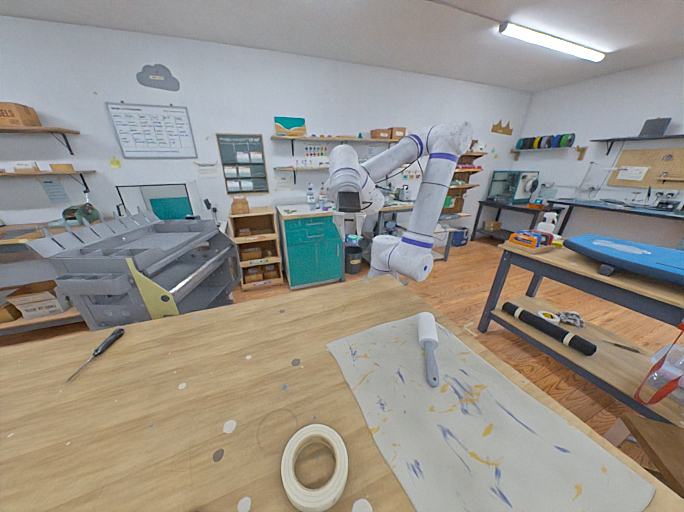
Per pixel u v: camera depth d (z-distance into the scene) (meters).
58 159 1.870
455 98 2.940
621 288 1.086
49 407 0.476
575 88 2.911
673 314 0.948
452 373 0.550
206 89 2.036
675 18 1.580
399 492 0.350
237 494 0.349
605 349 1.378
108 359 0.598
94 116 1.848
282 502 0.341
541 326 1.511
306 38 1.891
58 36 1.617
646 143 2.445
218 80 2.041
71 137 1.847
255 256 2.498
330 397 0.498
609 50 2.066
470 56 2.222
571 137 2.937
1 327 1.673
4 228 1.784
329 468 0.380
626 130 2.565
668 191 2.333
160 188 2.159
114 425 0.443
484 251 3.589
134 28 1.699
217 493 0.350
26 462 0.384
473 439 0.416
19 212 1.907
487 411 0.464
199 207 2.255
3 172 1.703
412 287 2.563
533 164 3.489
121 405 0.481
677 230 2.339
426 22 1.682
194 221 1.386
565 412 0.459
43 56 1.628
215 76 2.023
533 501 0.336
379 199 0.784
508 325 1.650
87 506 0.334
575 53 2.016
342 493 0.350
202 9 1.511
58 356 0.607
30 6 1.420
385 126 2.758
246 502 0.341
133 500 0.342
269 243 2.789
